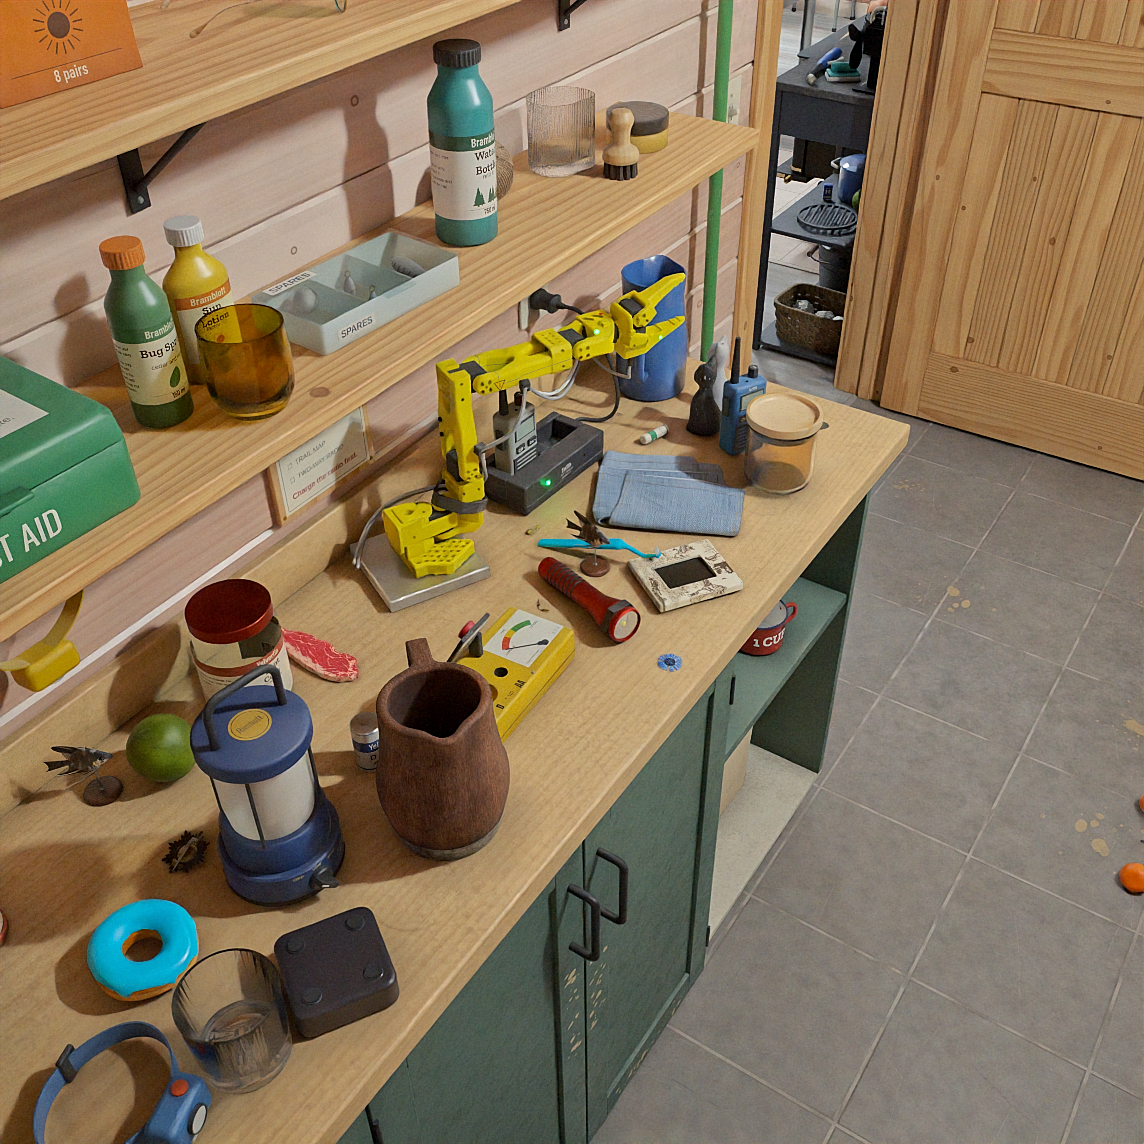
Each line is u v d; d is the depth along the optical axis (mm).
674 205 2015
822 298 3766
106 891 1151
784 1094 1891
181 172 1154
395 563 1510
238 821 1079
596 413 1816
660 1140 1837
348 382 1128
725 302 2328
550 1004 1401
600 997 1533
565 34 1593
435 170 1315
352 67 1297
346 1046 1025
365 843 1192
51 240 1062
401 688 1135
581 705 1338
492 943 1126
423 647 1165
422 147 1439
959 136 2928
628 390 1838
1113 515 3066
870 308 3361
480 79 1272
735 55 2012
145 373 1029
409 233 1392
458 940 1105
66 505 919
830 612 1957
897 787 2375
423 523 1472
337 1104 986
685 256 2115
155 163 1125
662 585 1474
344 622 1450
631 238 1932
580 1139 1687
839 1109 1872
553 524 1599
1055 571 2893
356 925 1076
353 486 1548
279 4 1043
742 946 2099
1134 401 3068
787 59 6101
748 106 2118
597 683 1364
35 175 775
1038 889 2185
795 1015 1996
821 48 4024
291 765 1039
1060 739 2470
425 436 1633
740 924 2134
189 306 1075
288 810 1079
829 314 3730
